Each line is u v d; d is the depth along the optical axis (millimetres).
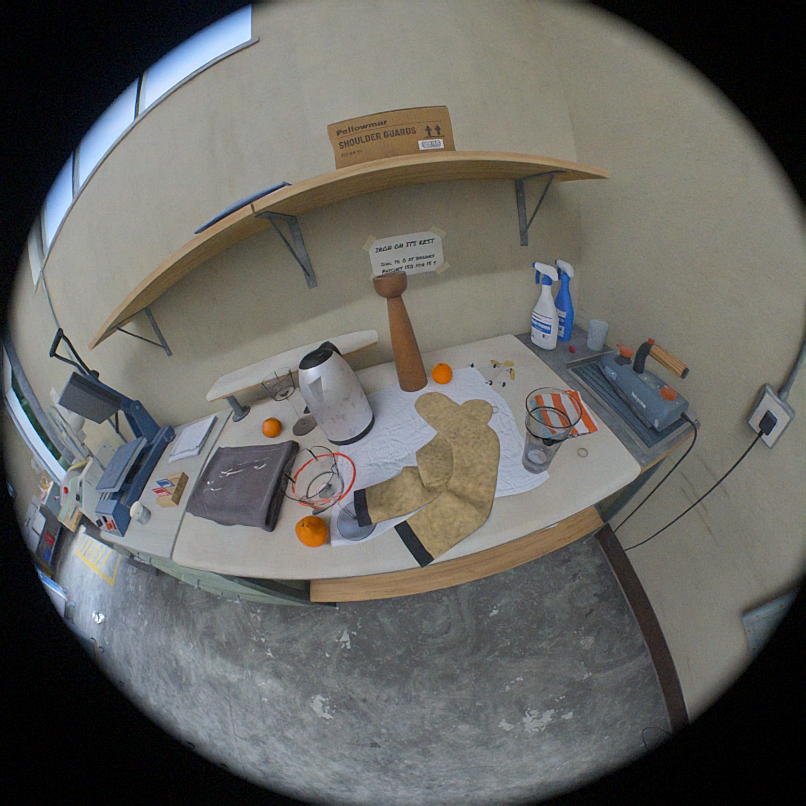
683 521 405
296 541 358
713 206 155
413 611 829
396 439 524
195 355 635
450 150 321
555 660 509
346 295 661
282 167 395
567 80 236
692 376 382
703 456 356
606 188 431
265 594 587
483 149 453
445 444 476
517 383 599
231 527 381
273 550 343
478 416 522
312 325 692
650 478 572
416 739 292
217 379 712
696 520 353
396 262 631
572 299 790
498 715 357
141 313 469
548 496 356
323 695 466
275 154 364
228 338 641
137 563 710
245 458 505
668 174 219
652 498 558
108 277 321
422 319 753
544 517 331
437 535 338
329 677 553
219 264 501
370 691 509
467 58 235
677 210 257
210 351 646
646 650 347
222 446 602
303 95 264
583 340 734
